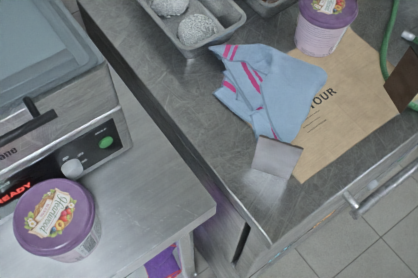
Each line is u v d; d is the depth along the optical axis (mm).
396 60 864
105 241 669
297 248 1562
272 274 1514
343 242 1576
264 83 792
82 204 584
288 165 681
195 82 827
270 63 835
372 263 1540
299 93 788
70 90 523
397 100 791
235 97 804
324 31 782
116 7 924
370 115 792
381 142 768
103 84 554
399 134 777
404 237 1590
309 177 726
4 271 644
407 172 847
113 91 582
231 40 882
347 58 859
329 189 720
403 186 1693
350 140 764
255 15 919
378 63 854
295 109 777
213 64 850
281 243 889
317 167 736
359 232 1596
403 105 777
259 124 772
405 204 1655
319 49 833
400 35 898
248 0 906
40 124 471
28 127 466
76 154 639
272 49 828
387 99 810
